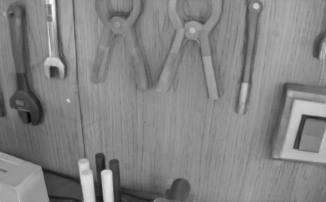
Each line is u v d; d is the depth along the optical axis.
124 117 0.438
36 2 0.397
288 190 0.422
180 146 0.435
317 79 0.347
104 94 0.430
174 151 0.441
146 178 0.476
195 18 0.356
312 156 0.354
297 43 0.337
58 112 0.465
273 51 0.348
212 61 0.355
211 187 0.452
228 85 0.380
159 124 0.428
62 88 0.445
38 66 0.440
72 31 0.402
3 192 0.415
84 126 0.463
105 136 0.461
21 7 0.405
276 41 0.342
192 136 0.423
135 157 0.464
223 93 0.386
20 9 0.400
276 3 0.325
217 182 0.446
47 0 0.381
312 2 0.313
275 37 0.341
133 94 0.419
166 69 0.371
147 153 0.455
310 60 0.341
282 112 0.350
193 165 0.443
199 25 0.342
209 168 0.439
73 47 0.412
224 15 0.346
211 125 0.409
